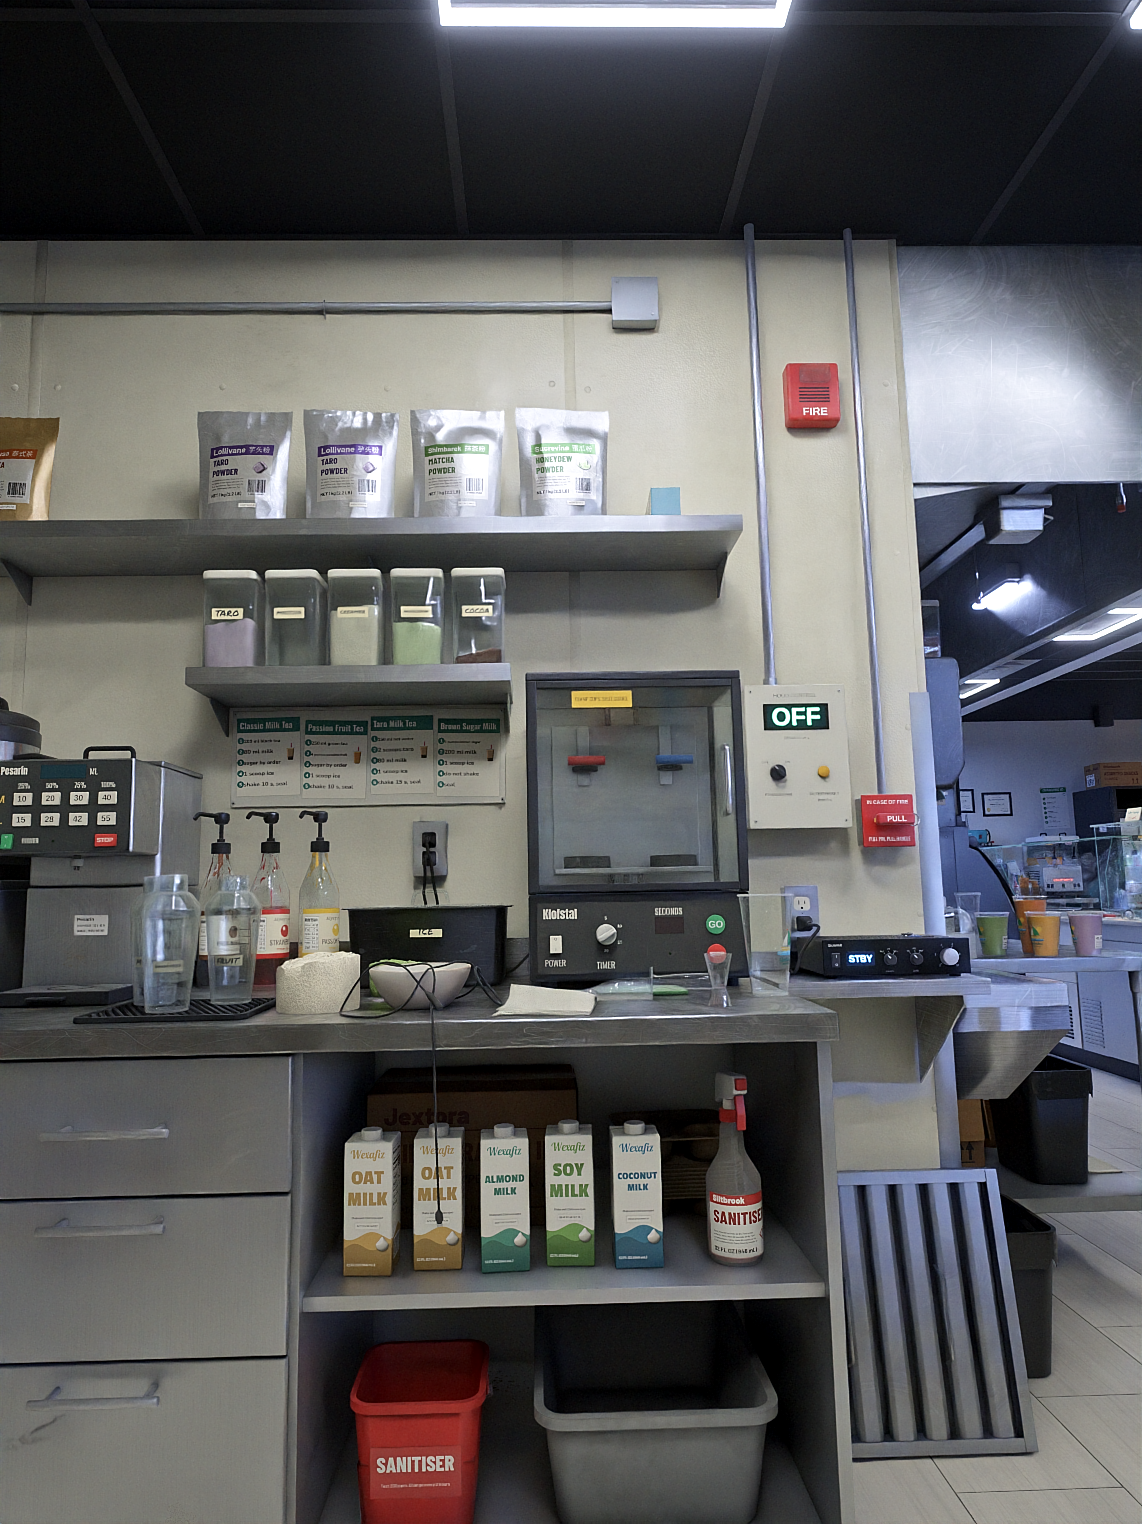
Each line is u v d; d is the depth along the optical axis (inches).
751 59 69.68
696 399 86.79
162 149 77.07
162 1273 51.05
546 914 67.24
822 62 70.01
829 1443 52.87
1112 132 77.11
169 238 87.30
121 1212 51.40
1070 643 243.25
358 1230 55.50
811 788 78.94
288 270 87.49
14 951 70.42
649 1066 77.11
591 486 78.70
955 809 152.58
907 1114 79.10
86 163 78.39
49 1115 51.96
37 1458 49.75
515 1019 52.68
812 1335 55.90
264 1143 52.03
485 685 74.89
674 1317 70.56
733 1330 64.87
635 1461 54.07
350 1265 55.29
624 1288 52.99
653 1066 77.12
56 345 86.04
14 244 87.20
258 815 75.15
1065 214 86.50
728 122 75.39
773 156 78.94
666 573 84.61
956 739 86.00
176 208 83.70
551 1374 66.76
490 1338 74.19
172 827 71.91
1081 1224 118.68
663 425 86.39
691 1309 70.72
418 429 79.82
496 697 79.62
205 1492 49.73
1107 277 90.27
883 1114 79.06
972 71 71.02
